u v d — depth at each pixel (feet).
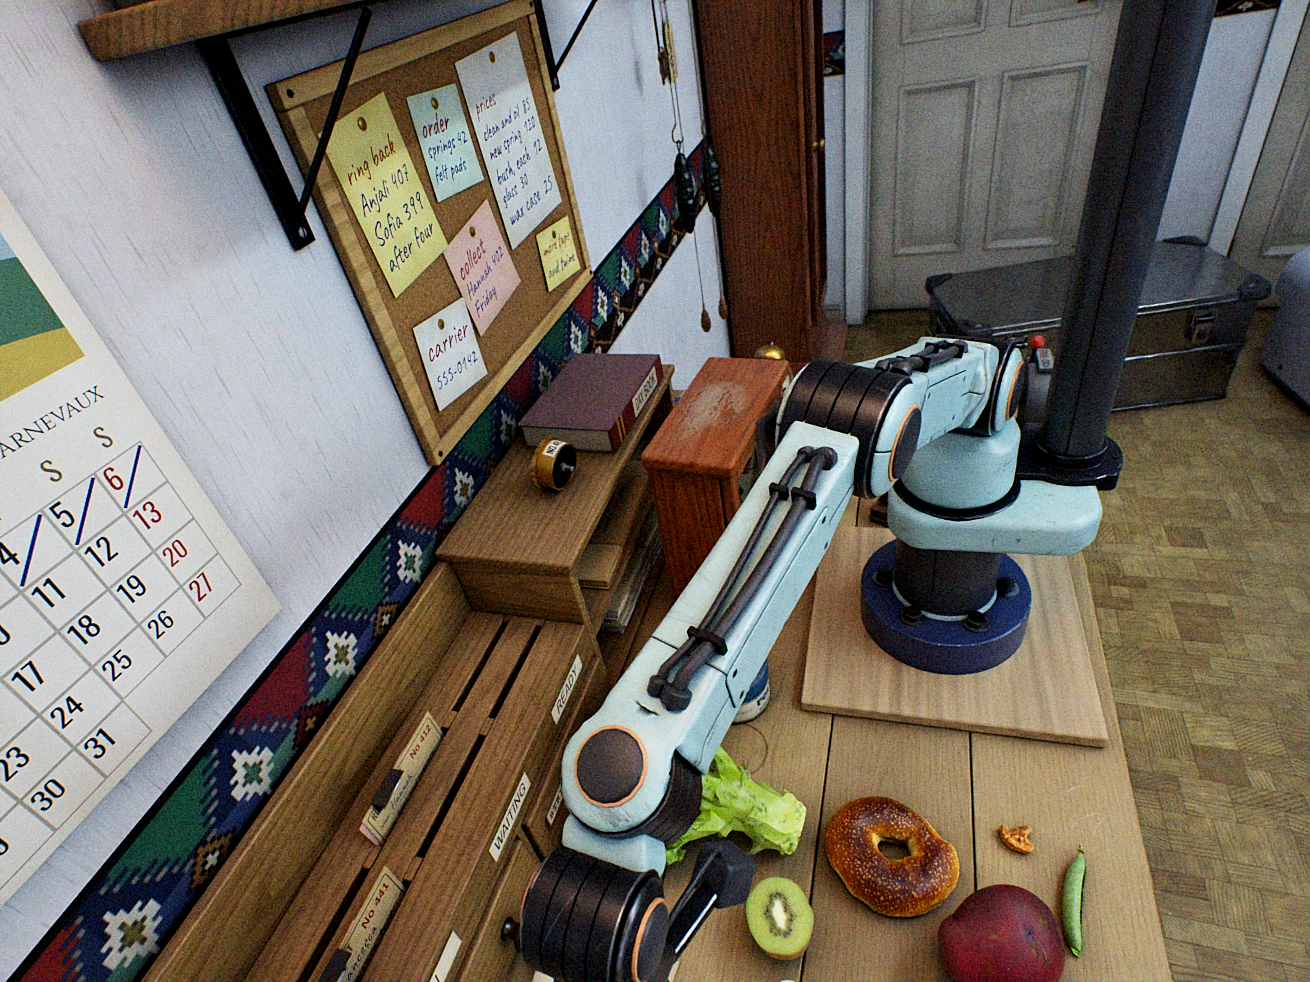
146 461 1.478
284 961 1.728
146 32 1.298
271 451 1.803
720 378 2.633
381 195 2.074
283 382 1.827
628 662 2.796
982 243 8.941
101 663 1.410
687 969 1.939
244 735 1.769
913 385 1.241
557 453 2.423
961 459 2.084
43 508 1.307
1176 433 6.854
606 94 3.598
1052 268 7.447
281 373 1.820
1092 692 2.281
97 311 1.401
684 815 0.990
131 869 1.518
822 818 2.187
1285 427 6.637
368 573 2.155
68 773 1.363
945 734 2.321
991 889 1.770
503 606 2.487
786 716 2.481
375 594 2.189
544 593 2.367
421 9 2.253
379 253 2.077
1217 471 6.372
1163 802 4.346
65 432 1.336
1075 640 2.438
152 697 1.507
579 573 2.659
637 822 0.911
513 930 1.929
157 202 1.501
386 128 2.082
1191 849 4.123
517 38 2.720
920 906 1.898
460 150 2.413
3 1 1.235
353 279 2.003
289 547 1.871
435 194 2.312
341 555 2.047
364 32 1.469
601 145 3.573
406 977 1.649
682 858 2.061
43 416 1.302
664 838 0.988
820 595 2.807
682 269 4.927
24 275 1.266
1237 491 6.148
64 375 1.331
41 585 1.309
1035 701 2.294
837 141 8.423
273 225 1.775
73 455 1.350
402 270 2.170
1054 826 2.044
